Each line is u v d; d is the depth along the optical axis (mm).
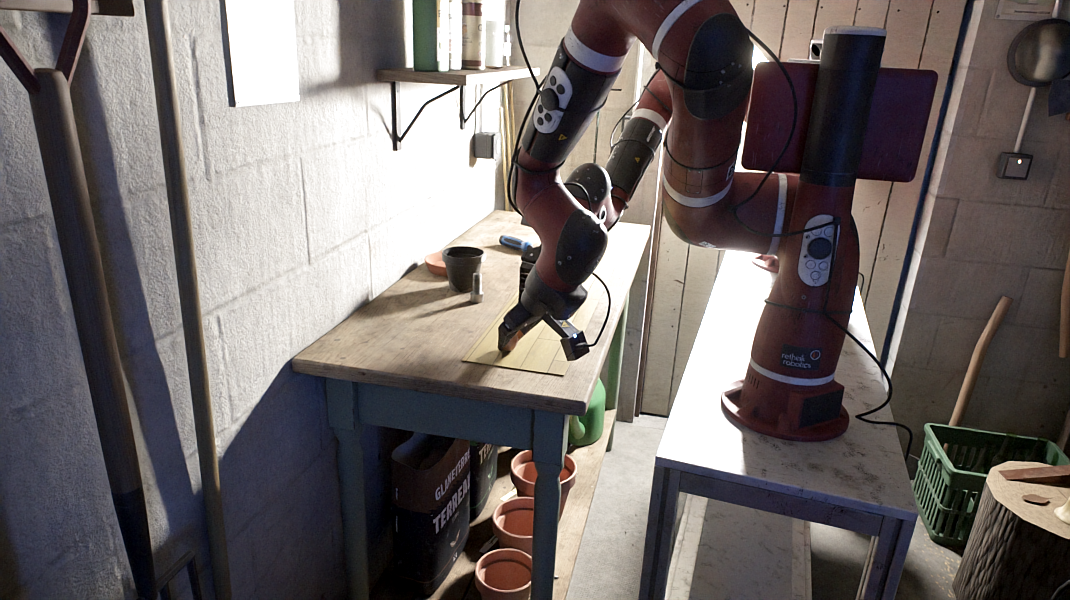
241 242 1107
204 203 1012
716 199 1064
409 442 1639
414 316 1495
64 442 826
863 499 968
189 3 934
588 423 2267
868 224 2430
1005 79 2126
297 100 1199
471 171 2181
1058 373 2383
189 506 1058
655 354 2769
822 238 1047
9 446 758
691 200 1057
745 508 1908
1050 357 2371
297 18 1177
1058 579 1716
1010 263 2301
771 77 1042
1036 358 2382
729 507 1908
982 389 2458
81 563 873
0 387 739
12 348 747
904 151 1039
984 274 2329
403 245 1728
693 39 780
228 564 1128
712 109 847
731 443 1089
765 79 1045
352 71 1385
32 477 790
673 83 835
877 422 1165
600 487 2390
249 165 1103
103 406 794
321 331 1385
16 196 730
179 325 992
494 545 1824
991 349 2403
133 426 929
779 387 1122
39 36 734
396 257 1696
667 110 1640
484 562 1604
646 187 2476
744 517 1871
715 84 813
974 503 2124
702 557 1715
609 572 2007
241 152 1080
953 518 2155
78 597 875
